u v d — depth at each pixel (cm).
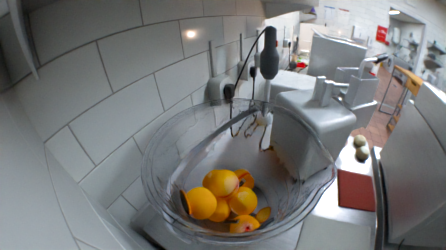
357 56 76.0
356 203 37.8
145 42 27.1
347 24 212.0
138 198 36.1
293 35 166.8
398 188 30.0
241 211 35.4
